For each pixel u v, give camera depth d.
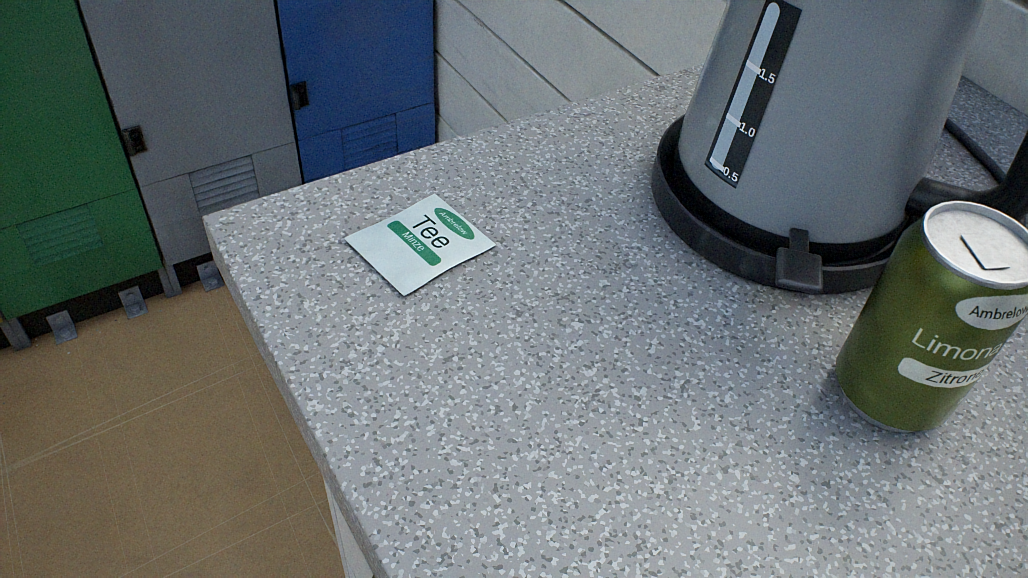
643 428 0.422
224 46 1.361
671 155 0.558
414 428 0.414
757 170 0.467
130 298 1.632
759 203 0.477
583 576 0.365
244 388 1.530
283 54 1.441
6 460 1.390
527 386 0.436
